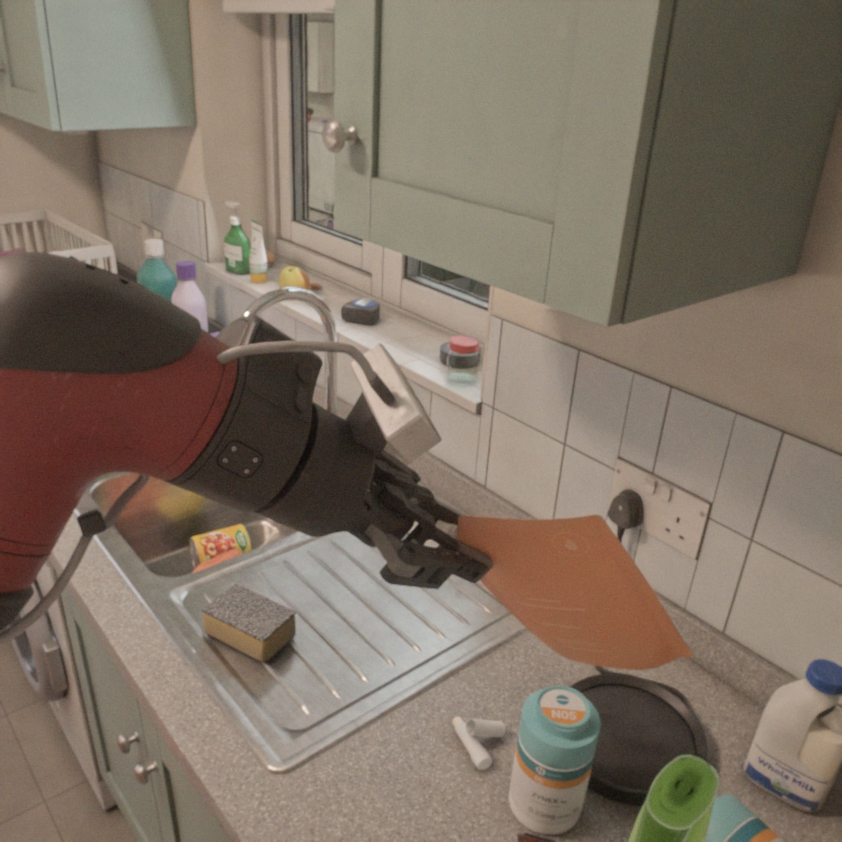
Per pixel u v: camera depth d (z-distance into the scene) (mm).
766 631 959
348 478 446
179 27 1693
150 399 372
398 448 428
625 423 1049
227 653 1024
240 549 1468
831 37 684
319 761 873
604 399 1066
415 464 1438
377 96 782
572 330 1085
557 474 1174
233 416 400
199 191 1882
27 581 375
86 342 350
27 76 1676
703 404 947
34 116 1682
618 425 1059
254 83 1833
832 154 762
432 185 755
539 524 481
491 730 898
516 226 674
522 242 674
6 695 2071
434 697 968
